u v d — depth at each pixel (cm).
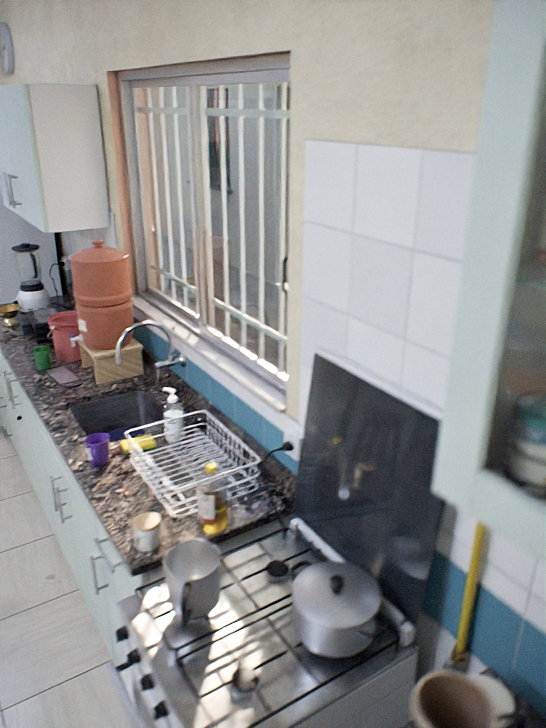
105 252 251.0
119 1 229.0
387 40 121.1
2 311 334.5
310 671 131.7
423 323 128.1
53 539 306.0
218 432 226.1
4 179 332.5
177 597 142.7
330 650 133.7
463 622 132.5
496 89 67.3
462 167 111.2
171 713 130.9
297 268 165.3
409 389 136.1
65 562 290.8
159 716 132.8
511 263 70.8
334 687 132.1
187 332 247.4
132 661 145.4
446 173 114.6
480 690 80.3
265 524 182.1
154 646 141.9
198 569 155.1
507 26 64.6
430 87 114.5
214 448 215.6
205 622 148.5
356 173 136.0
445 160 114.1
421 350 130.3
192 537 171.4
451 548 135.5
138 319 286.4
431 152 116.6
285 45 149.2
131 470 202.4
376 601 136.5
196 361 237.3
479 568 127.0
